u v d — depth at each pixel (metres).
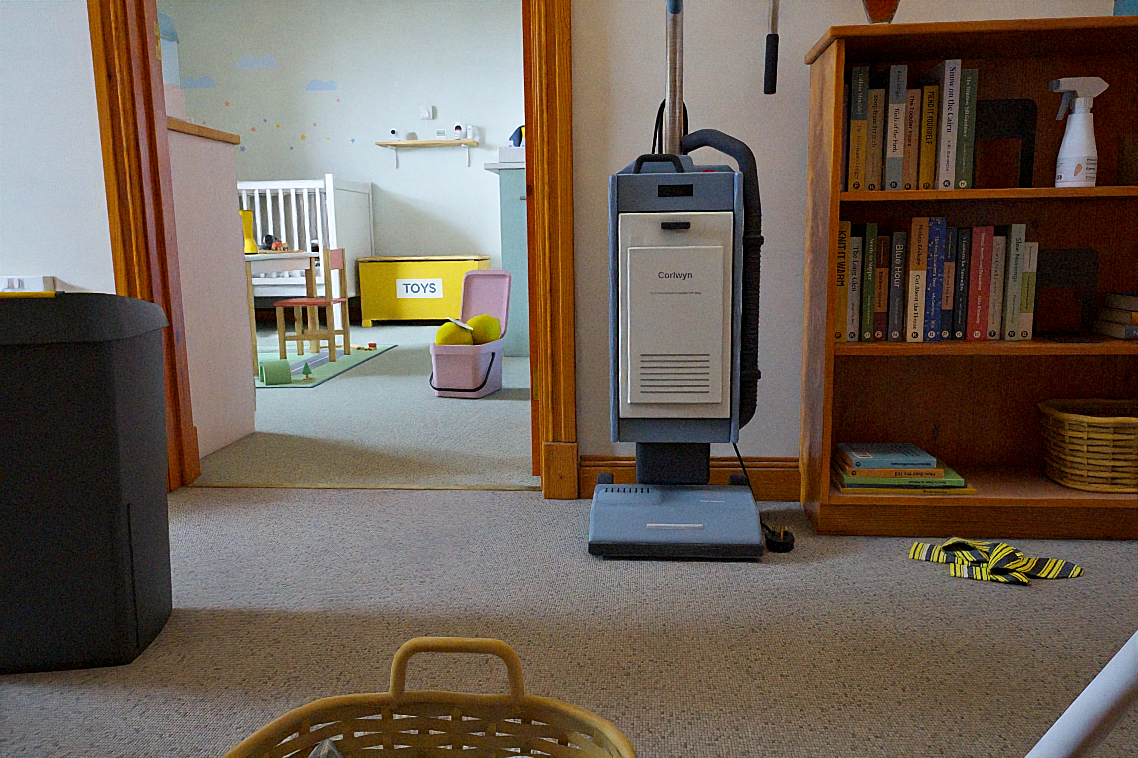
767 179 1.781
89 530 1.142
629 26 1.755
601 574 1.482
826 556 1.549
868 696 1.079
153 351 1.248
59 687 1.131
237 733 1.019
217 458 2.317
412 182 6.042
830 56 1.526
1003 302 1.627
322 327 5.786
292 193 5.353
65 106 1.881
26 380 1.096
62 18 1.850
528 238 1.970
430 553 1.593
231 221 2.490
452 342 3.111
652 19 1.749
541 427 1.957
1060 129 1.688
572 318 1.842
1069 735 0.483
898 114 1.564
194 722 1.043
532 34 1.820
